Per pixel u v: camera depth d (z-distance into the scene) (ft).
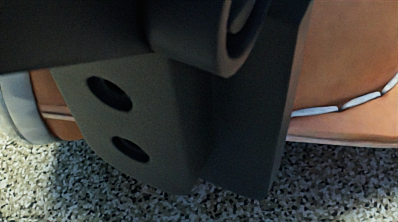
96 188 0.383
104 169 0.394
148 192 0.372
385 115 0.281
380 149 0.355
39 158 0.416
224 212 0.348
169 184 0.198
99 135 0.189
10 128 0.268
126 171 0.211
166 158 0.175
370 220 0.319
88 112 0.174
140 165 0.195
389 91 0.291
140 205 0.365
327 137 0.271
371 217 0.321
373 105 0.282
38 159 0.415
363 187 0.338
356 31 0.240
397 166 0.342
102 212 0.367
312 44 0.236
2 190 0.399
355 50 0.247
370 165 0.348
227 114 0.175
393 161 0.346
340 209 0.330
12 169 0.413
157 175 0.195
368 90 0.282
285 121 0.173
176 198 0.364
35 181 0.399
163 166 0.183
